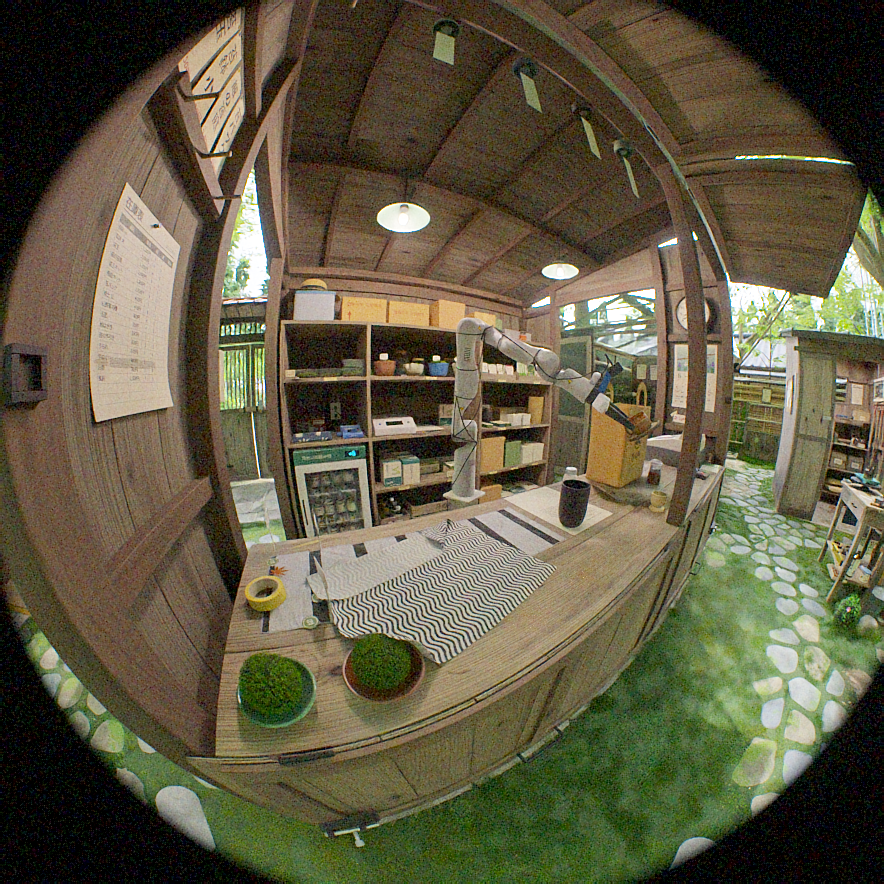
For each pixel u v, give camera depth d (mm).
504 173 988
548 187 1068
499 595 429
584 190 1023
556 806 285
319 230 1268
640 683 699
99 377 126
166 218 174
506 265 1957
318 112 488
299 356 1704
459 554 561
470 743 250
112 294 121
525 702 293
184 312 320
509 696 241
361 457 1564
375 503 1688
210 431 408
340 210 1142
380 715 201
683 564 753
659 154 372
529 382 2181
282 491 1364
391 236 1429
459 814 294
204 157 157
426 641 326
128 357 178
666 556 482
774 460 3552
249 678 162
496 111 601
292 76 236
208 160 173
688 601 1093
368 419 1584
